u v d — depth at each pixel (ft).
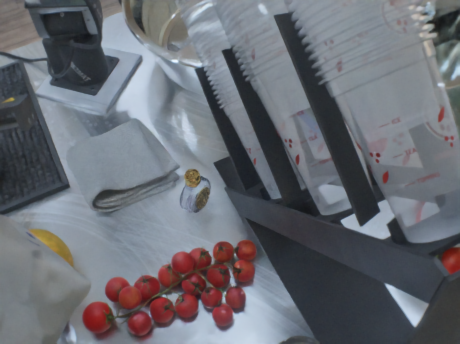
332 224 1.474
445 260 2.236
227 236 2.474
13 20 7.652
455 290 1.081
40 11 2.635
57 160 2.743
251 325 2.226
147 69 3.135
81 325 2.269
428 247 1.248
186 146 2.790
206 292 2.237
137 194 2.592
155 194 2.631
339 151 1.377
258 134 1.864
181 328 2.237
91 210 2.600
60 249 2.277
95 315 2.168
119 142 2.730
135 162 2.657
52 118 2.961
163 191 2.638
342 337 2.159
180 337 2.215
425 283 1.099
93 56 2.902
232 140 2.394
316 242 1.647
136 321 2.170
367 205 1.399
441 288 1.046
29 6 2.586
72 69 2.934
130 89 3.050
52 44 2.865
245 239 2.459
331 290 2.277
